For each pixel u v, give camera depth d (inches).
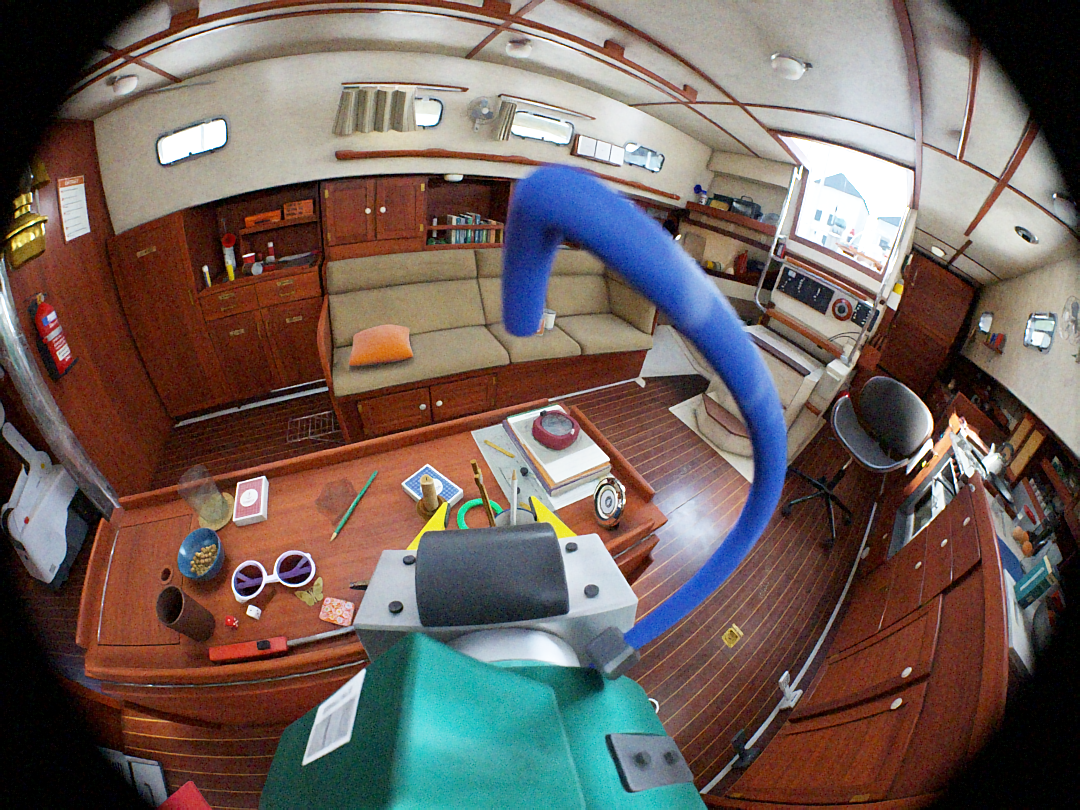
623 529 20.56
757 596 42.03
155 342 38.49
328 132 41.68
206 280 43.21
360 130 43.57
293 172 43.52
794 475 67.84
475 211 86.67
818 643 32.88
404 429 63.83
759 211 79.96
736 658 33.49
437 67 41.49
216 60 15.76
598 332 78.26
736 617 39.20
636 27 25.39
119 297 28.16
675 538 51.90
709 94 41.63
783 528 54.15
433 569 4.05
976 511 14.87
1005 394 33.41
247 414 59.27
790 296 78.25
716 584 2.15
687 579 45.26
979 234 21.02
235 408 59.81
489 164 63.90
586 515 21.24
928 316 63.69
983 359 35.47
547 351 68.84
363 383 51.75
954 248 36.46
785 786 10.26
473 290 72.28
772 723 23.30
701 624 38.67
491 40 34.41
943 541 19.14
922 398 72.89
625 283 84.97
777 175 68.49
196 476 42.10
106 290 23.59
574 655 3.93
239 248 54.17
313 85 32.79
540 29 27.01
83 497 19.43
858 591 34.65
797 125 37.72
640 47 31.15
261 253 58.58
